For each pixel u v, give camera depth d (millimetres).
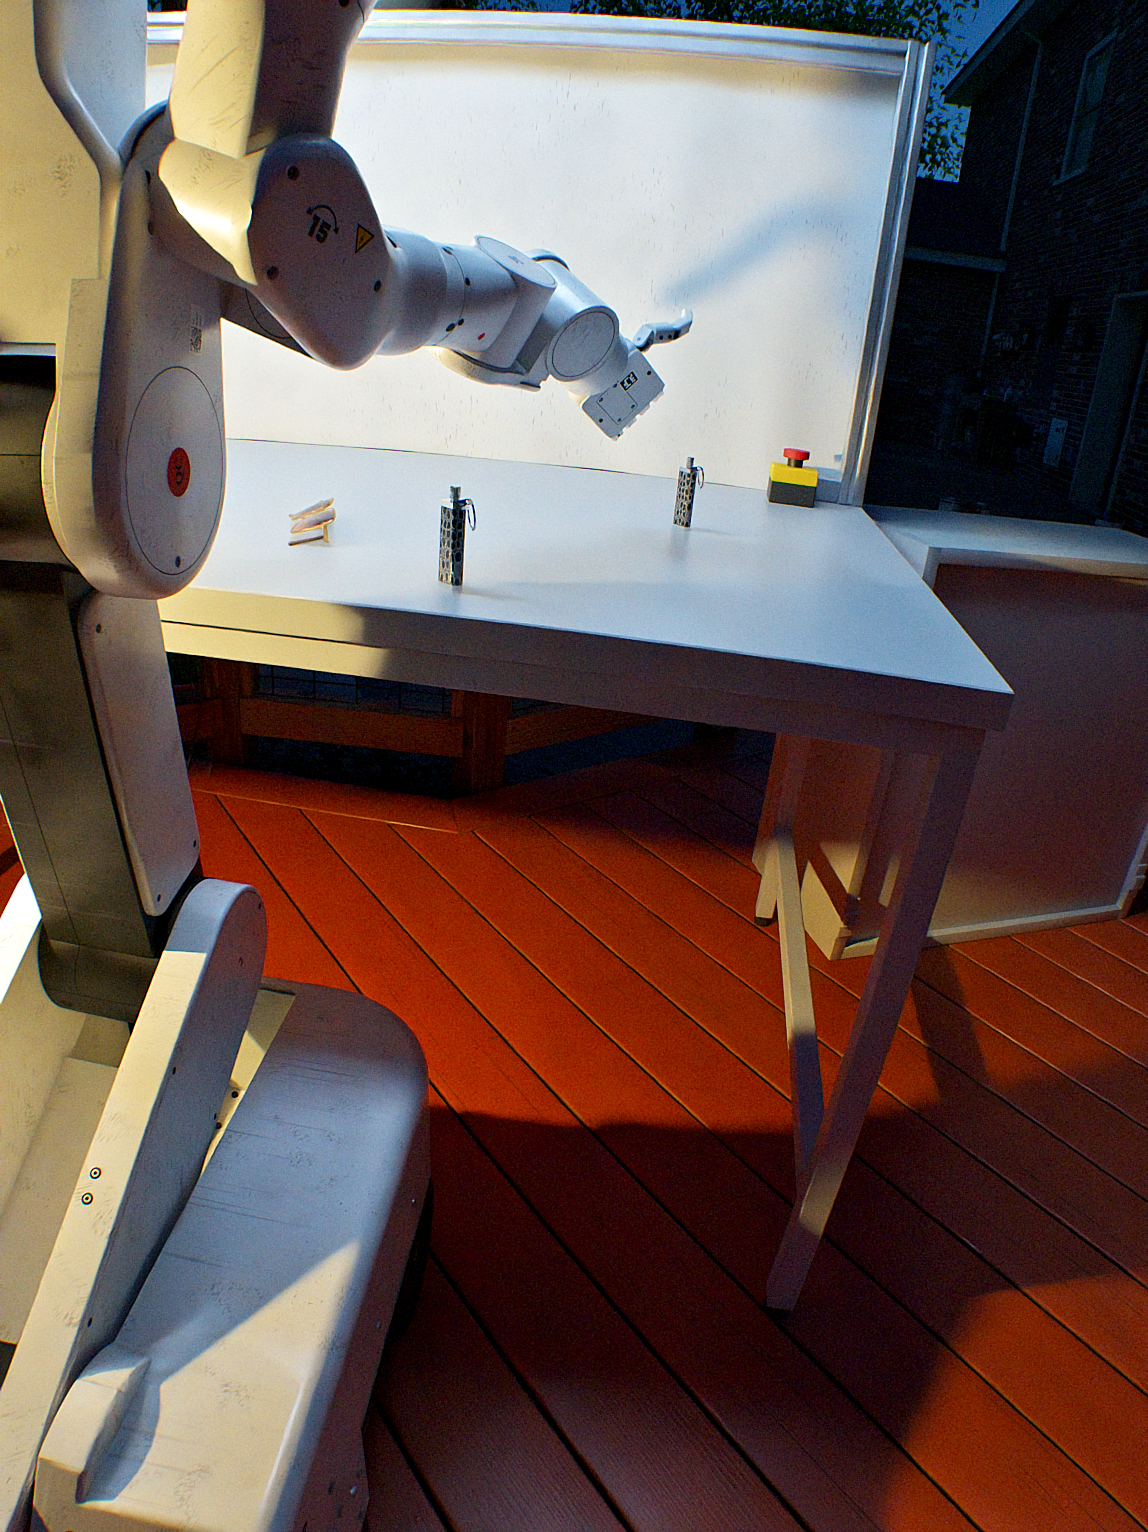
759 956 1692
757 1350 991
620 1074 1392
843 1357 985
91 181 449
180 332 519
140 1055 660
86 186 450
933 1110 1358
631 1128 1295
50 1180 711
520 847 1973
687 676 715
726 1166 1242
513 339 723
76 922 706
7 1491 486
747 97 1259
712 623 763
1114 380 8587
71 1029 786
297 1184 719
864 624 807
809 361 1405
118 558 503
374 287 530
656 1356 988
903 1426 911
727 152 1296
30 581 540
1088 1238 1144
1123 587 1523
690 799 2237
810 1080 1105
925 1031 1526
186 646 782
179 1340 585
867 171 1278
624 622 743
